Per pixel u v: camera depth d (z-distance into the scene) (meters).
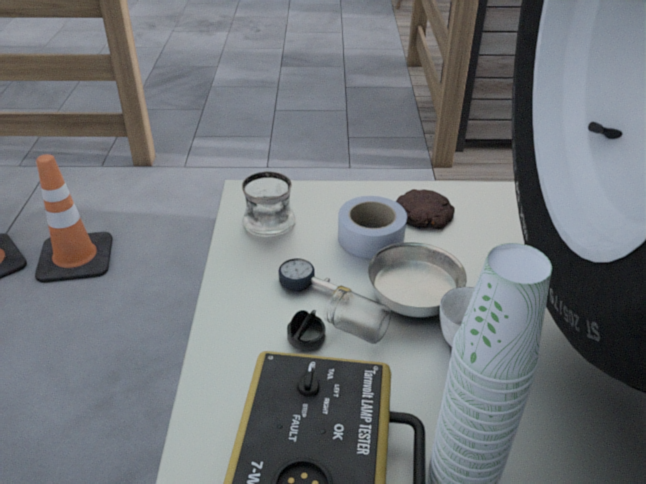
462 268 0.973
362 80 3.834
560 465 0.755
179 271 2.455
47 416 1.929
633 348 0.562
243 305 0.965
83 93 3.678
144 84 3.788
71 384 2.024
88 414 1.935
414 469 0.701
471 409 0.601
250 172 3.017
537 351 0.569
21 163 3.072
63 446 1.847
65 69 2.785
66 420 1.918
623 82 0.789
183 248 2.566
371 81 3.823
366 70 3.950
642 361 0.551
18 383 2.027
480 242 1.088
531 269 0.530
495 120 3.078
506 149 3.197
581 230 0.722
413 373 0.863
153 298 2.336
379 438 0.697
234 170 3.030
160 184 2.932
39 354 2.122
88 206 2.793
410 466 0.753
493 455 0.645
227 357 0.884
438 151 2.995
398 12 4.789
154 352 2.131
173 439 0.780
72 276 2.401
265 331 0.923
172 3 4.930
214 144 3.223
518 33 0.893
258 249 1.071
